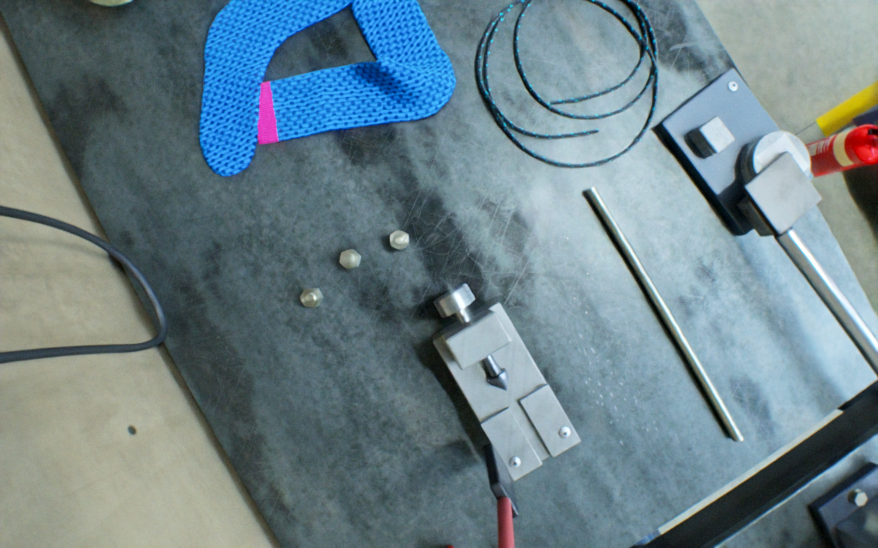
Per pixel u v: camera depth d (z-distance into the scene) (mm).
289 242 402
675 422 400
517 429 364
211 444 407
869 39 1344
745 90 400
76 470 264
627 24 410
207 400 396
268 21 405
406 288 402
